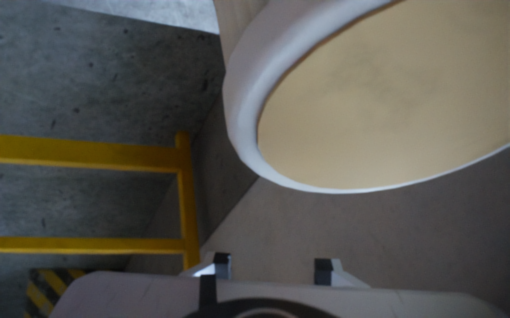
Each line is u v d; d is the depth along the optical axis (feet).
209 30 1.750
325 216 3.817
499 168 2.369
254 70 0.505
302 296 0.666
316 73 0.503
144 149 7.041
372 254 3.220
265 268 4.725
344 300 0.653
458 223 2.570
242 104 0.548
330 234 3.722
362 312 0.623
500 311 0.612
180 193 6.844
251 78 0.513
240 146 0.626
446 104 0.584
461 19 0.459
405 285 2.889
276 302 0.378
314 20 0.449
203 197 6.884
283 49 0.477
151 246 6.117
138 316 0.624
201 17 1.692
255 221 5.076
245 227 5.311
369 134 0.623
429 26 0.463
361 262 3.321
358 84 0.528
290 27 0.461
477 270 2.418
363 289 0.684
